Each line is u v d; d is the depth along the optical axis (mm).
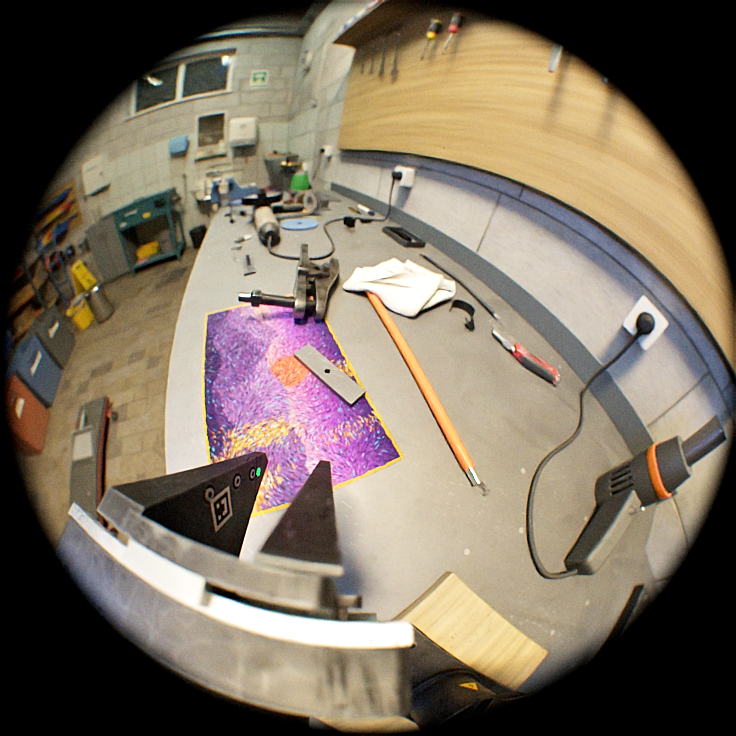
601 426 284
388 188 765
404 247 603
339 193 1121
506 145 301
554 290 383
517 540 165
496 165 350
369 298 381
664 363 185
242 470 94
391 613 117
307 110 1202
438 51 226
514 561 149
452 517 183
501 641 81
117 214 1133
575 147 182
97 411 711
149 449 811
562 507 188
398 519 178
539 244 377
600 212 211
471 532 173
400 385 280
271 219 478
